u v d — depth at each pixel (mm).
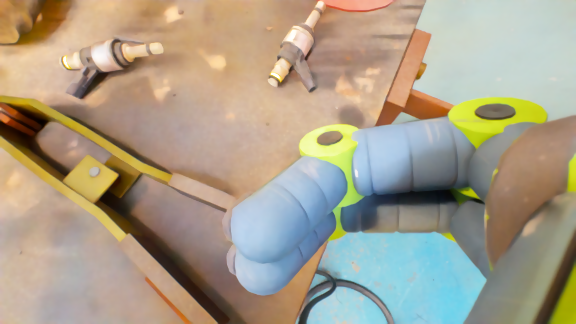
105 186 160
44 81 205
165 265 151
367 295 928
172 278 143
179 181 160
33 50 214
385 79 219
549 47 530
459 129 54
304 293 165
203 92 208
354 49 227
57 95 202
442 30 592
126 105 201
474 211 61
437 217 67
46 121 194
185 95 206
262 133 198
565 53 527
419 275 974
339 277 961
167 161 188
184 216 177
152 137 194
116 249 168
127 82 208
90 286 161
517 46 554
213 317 139
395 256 992
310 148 62
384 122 238
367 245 1001
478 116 55
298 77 216
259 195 53
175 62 216
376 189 60
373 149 58
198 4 236
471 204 63
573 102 604
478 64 623
